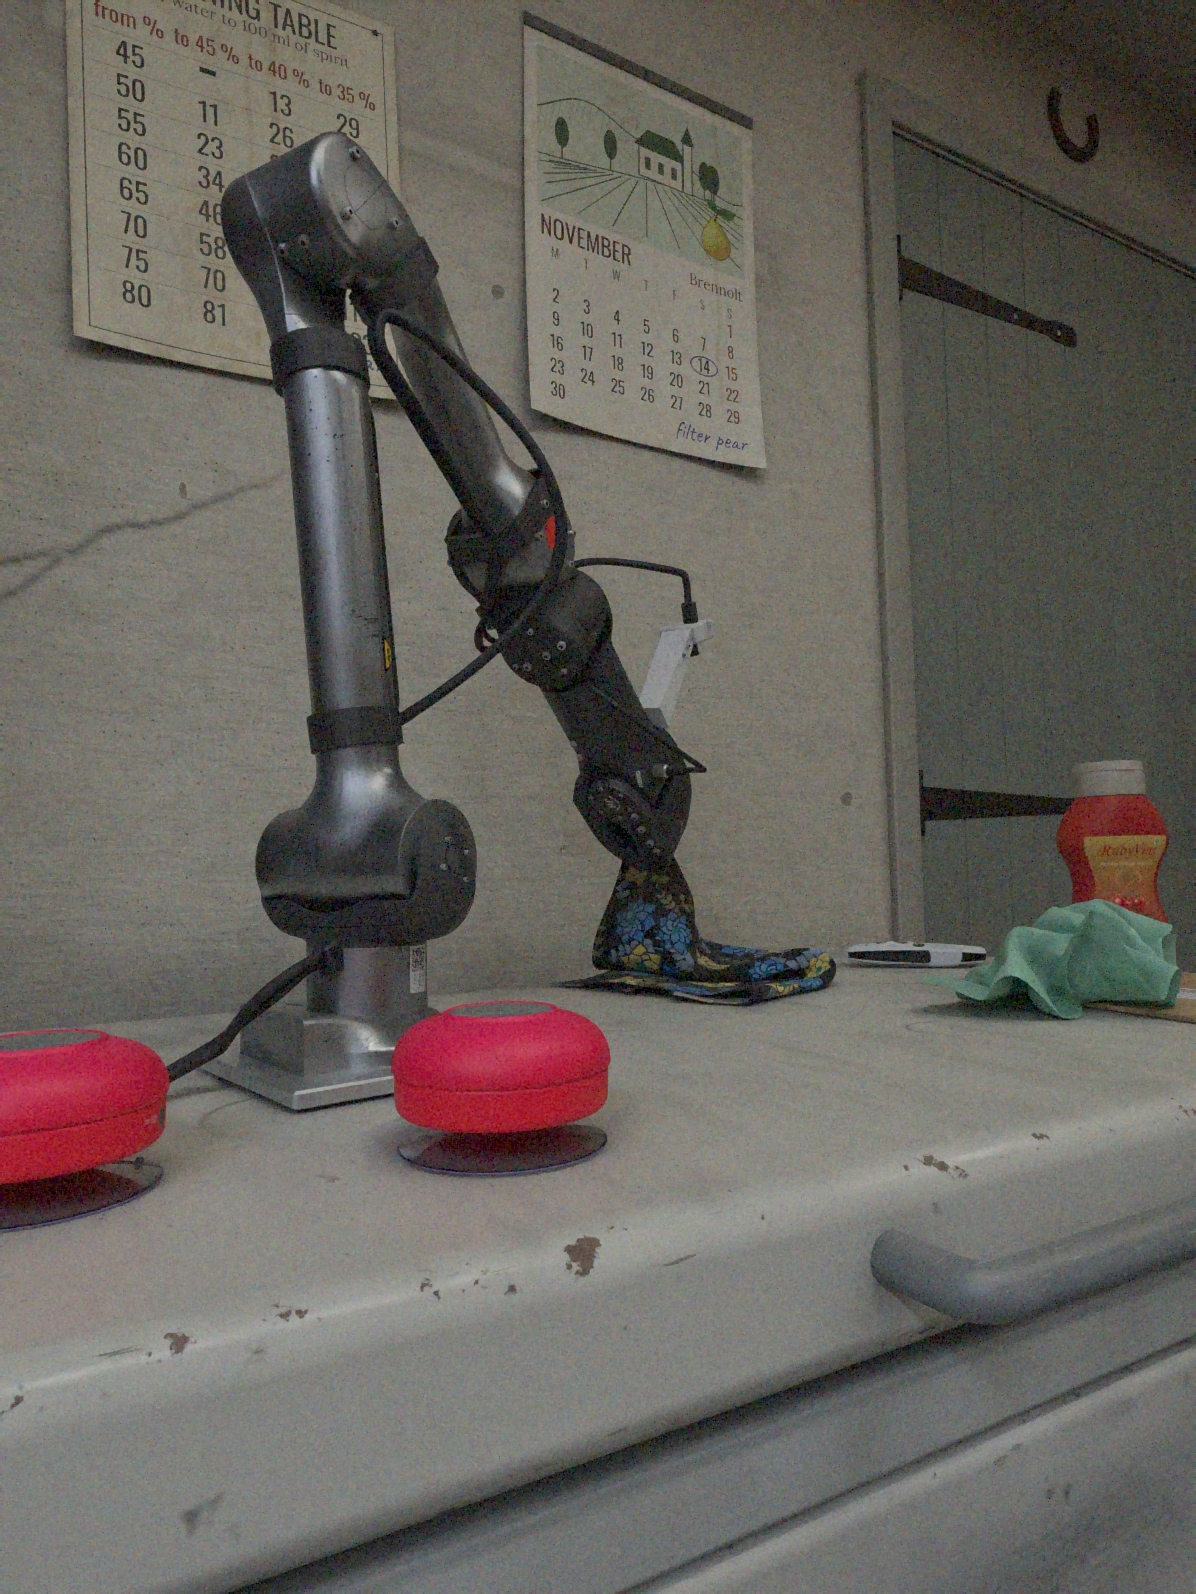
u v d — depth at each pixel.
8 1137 0.307
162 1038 0.665
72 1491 0.221
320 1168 0.365
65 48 0.870
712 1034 0.633
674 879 0.891
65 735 0.839
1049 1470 0.396
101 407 0.868
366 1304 0.261
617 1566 0.298
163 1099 0.355
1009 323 1.501
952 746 1.382
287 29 0.967
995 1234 0.374
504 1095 0.350
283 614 0.935
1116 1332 0.422
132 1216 0.318
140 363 0.886
